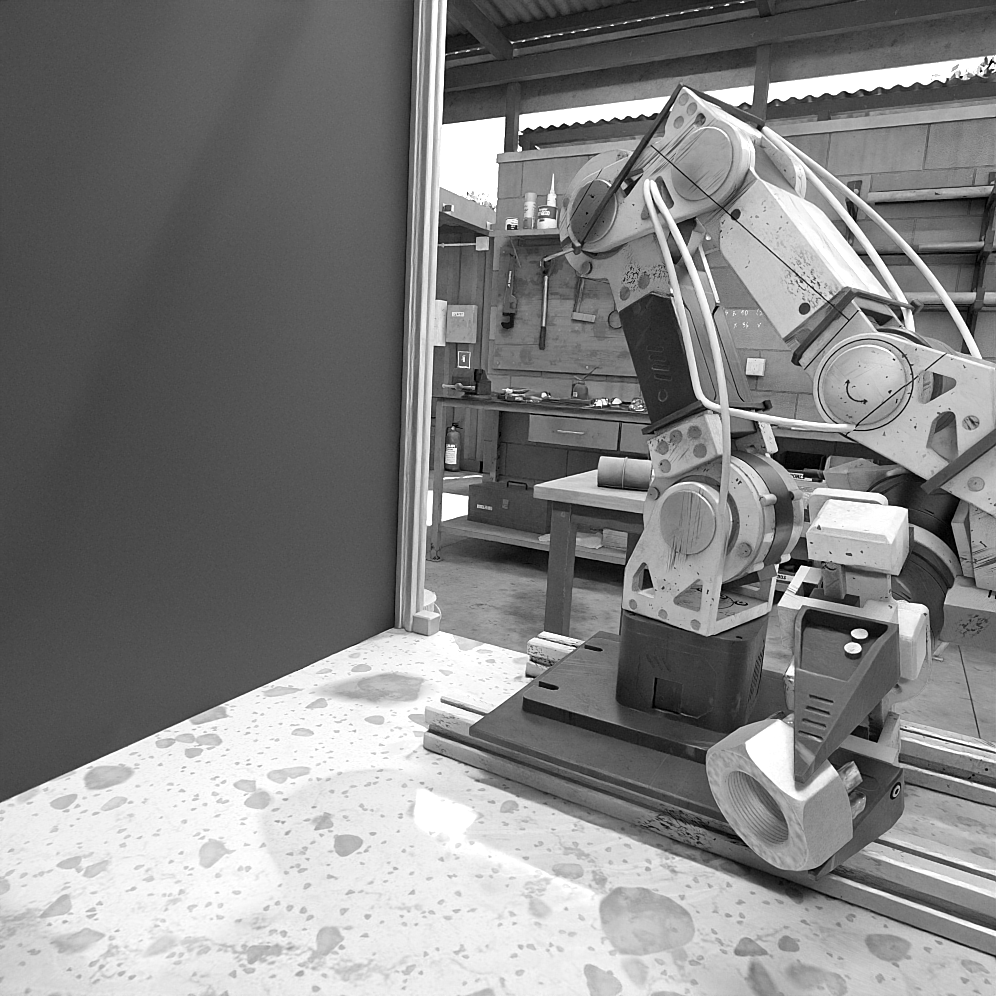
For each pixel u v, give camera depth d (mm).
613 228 435
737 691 418
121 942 305
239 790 416
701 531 407
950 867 337
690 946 321
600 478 1383
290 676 569
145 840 369
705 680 422
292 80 498
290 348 528
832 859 273
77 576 413
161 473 451
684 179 396
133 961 296
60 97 371
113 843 366
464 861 367
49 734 411
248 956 302
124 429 425
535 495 1380
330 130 534
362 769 445
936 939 333
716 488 413
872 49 3355
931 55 3253
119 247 408
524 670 607
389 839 381
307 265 532
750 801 281
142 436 436
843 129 3320
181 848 365
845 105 3476
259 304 499
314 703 527
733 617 429
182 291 446
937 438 384
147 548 449
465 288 7149
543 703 447
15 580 384
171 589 468
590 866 369
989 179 3091
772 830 271
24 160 361
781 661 2766
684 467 415
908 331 338
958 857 345
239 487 505
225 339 478
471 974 299
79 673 422
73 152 380
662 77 3811
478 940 317
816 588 290
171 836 374
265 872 351
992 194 2886
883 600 294
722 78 3674
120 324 415
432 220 624
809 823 244
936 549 329
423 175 609
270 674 555
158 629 464
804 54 3488
